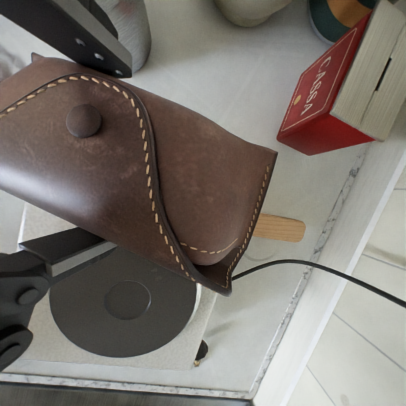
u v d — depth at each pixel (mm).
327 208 266
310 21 205
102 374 255
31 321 158
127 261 151
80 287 149
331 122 155
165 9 183
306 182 251
